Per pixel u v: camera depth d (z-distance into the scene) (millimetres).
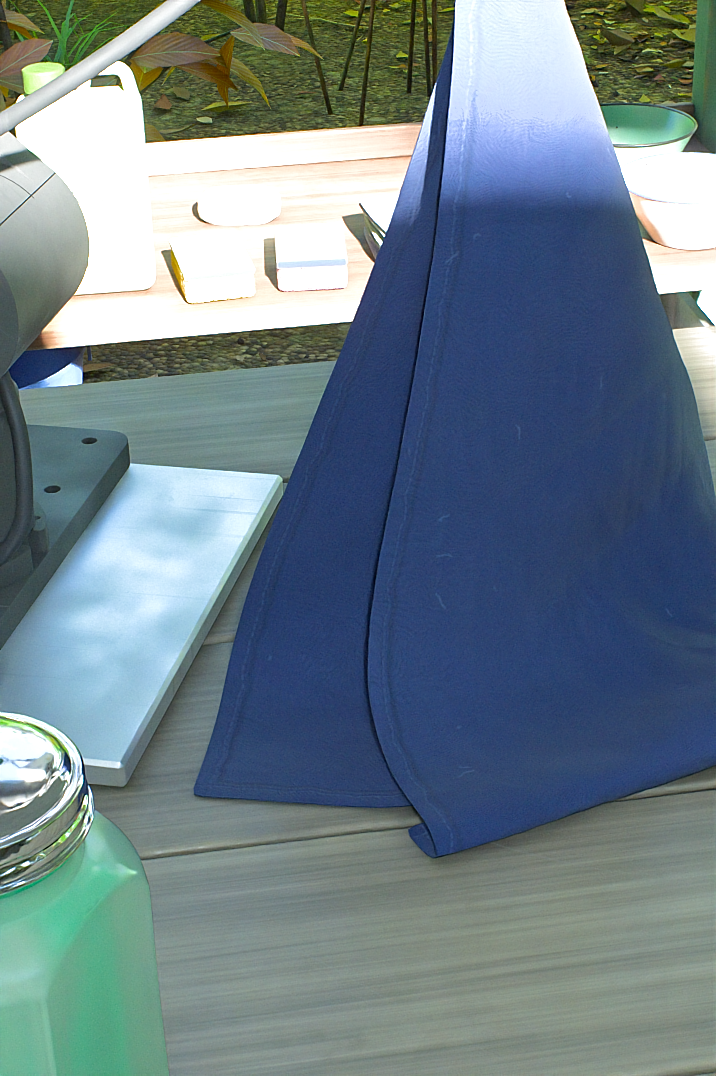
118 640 631
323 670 611
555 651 607
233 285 1793
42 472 715
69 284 620
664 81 4533
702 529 641
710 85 2145
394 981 501
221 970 506
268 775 579
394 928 519
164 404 810
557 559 604
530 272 548
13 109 546
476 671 593
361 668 613
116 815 565
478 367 555
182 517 703
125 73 1744
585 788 555
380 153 2150
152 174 2119
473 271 541
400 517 565
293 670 610
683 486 626
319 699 607
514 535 589
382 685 578
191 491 720
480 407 561
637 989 496
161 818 564
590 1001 492
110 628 637
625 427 594
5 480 633
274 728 599
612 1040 480
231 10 3350
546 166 536
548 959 506
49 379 1880
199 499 714
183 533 692
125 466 735
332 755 587
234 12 3349
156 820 563
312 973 504
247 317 1777
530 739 580
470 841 542
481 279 543
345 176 2103
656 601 632
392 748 570
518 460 576
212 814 565
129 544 686
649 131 2094
